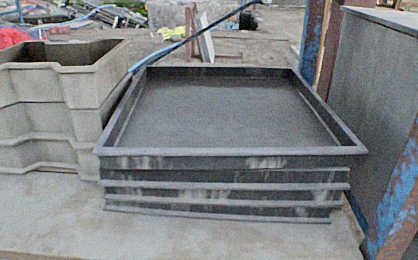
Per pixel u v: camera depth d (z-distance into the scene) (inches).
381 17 17.99
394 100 16.57
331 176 13.81
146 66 23.00
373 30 19.03
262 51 129.79
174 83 22.37
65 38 152.52
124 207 15.56
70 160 18.63
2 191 16.53
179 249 13.69
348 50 23.21
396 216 11.09
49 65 14.77
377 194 18.09
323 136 15.84
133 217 15.40
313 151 12.84
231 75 23.69
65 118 16.86
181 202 14.60
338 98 25.32
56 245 13.41
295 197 14.50
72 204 15.98
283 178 13.81
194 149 12.74
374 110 18.97
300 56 26.73
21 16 232.87
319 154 12.92
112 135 14.17
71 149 18.15
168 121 16.91
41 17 244.40
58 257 12.95
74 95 14.96
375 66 18.86
